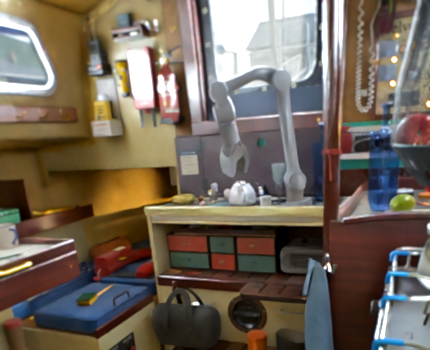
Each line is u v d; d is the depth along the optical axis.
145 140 2.071
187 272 1.894
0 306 1.219
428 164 0.739
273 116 1.781
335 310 0.968
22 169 2.290
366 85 1.632
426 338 0.567
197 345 1.759
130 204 2.950
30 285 1.311
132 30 1.837
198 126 1.920
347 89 1.662
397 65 1.558
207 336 1.733
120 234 2.811
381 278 0.904
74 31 1.949
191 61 1.837
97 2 1.913
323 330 0.933
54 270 1.396
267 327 1.790
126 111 2.058
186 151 1.991
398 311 0.653
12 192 1.964
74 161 2.274
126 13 1.862
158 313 1.789
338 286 0.946
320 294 0.919
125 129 2.093
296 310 1.711
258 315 1.772
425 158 0.727
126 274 2.096
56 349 1.734
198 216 1.745
